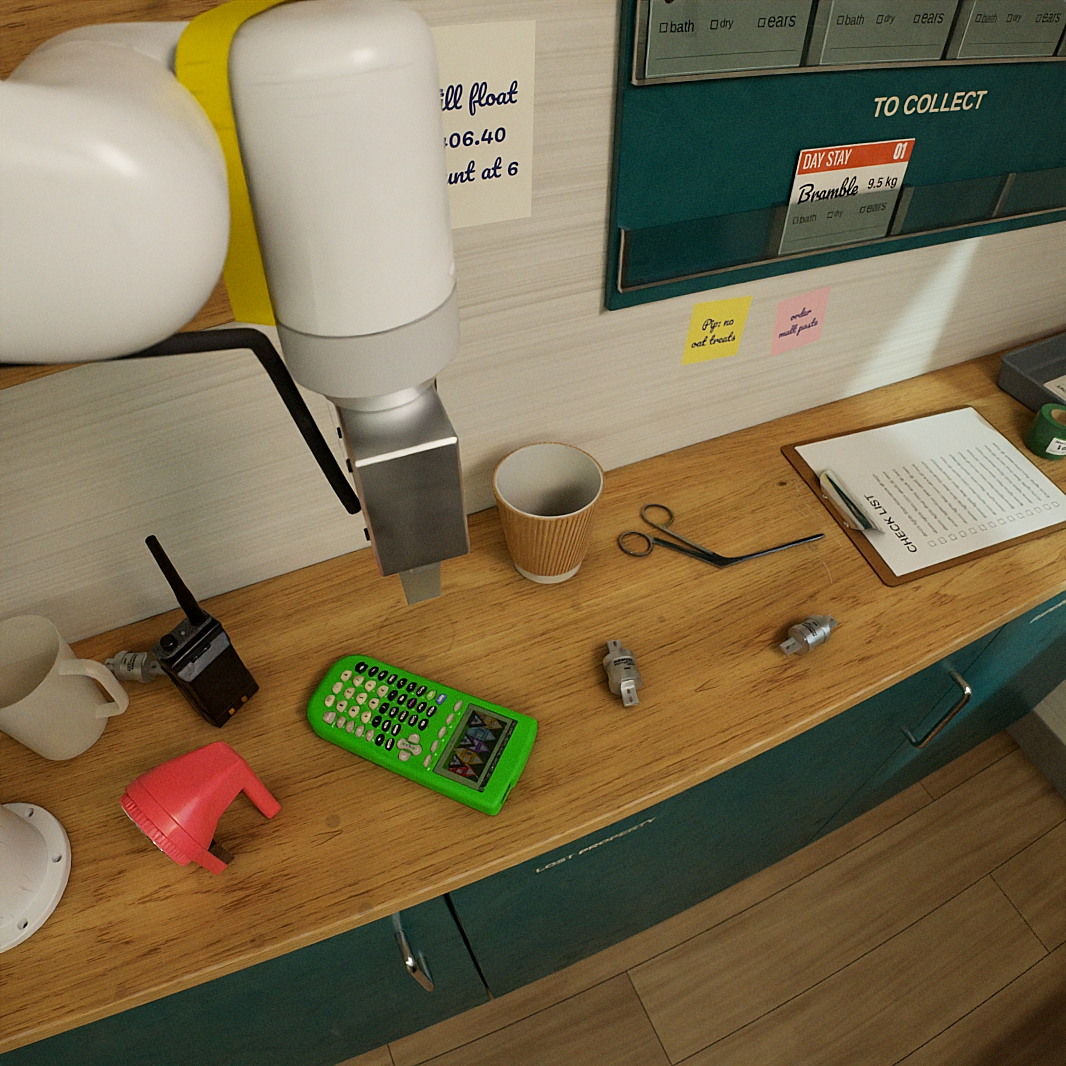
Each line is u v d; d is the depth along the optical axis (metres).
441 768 0.565
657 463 0.829
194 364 0.534
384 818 0.557
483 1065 1.125
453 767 0.566
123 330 0.176
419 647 0.668
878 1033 1.127
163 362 0.522
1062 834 1.342
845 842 1.368
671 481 0.809
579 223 0.583
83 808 0.558
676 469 0.822
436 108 0.220
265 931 0.496
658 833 0.681
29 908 0.492
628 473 0.818
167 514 0.622
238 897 0.513
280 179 0.210
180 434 0.572
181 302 0.179
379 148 0.208
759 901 1.301
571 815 0.557
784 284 0.725
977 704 1.001
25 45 0.336
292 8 0.202
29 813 0.549
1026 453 0.834
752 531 0.755
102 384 0.512
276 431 0.610
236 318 0.262
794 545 0.737
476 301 0.600
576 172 0.548
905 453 0.829
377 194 0.218
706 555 0.729
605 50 0.483
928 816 1.392
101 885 0.515
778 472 0.816
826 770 0.818
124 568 0.642
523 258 0.587
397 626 0.685
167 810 0.437
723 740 0.596
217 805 0.468
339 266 0.232
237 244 0.235
